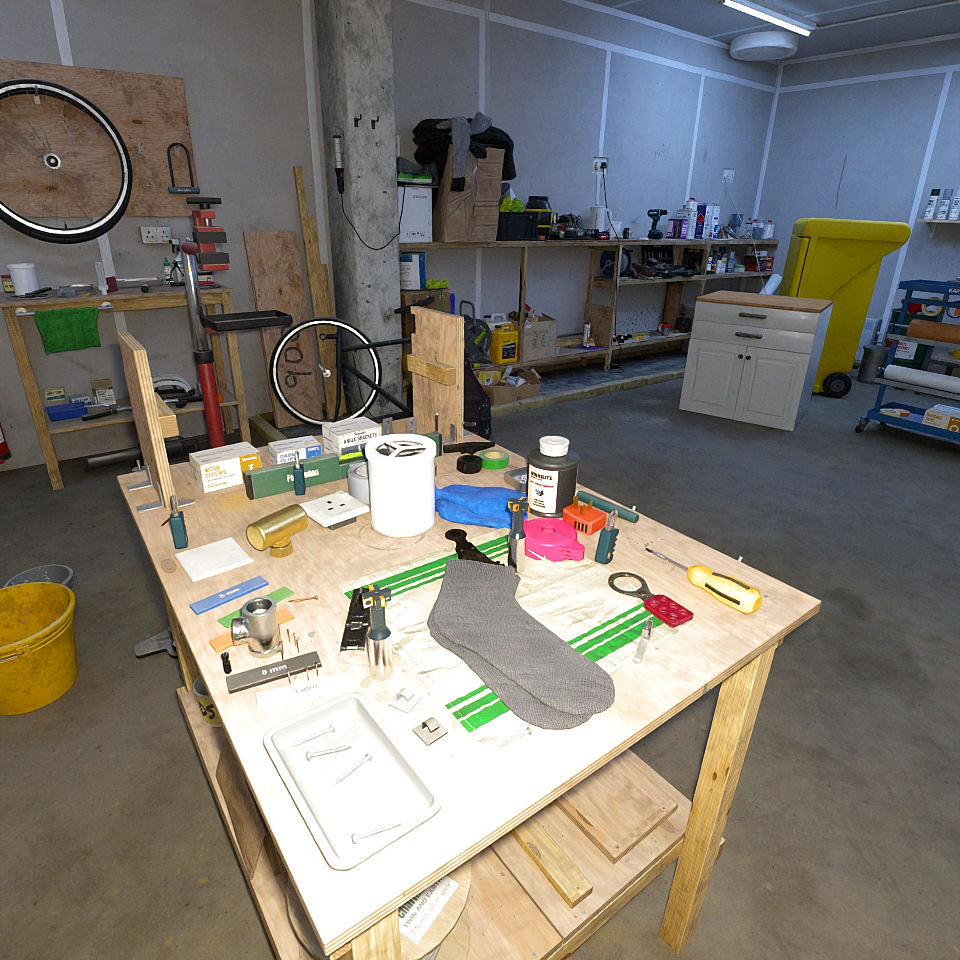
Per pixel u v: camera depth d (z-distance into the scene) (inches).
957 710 66.73
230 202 131.55
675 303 225.63
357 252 138.87
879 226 165.07
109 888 47.49
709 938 45.06
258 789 21.00
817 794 56.76
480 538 37.56
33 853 49.87
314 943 28.68
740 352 156.29
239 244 135.53
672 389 190.41
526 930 34.79
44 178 110.83
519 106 165.66
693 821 39.54
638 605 31.37
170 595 31.48
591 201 192.40
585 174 187.30
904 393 192.32
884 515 111.55
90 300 107.74
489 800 20.81
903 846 51.88
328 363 144.09
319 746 22.64
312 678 26.12
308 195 140.79
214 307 134.36
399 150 150.67
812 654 75.38
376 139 132.69
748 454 139.28
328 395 151.69
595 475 126.40
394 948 20.87
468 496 40.40
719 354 159.68
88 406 118.56
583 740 23.29
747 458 136.94
